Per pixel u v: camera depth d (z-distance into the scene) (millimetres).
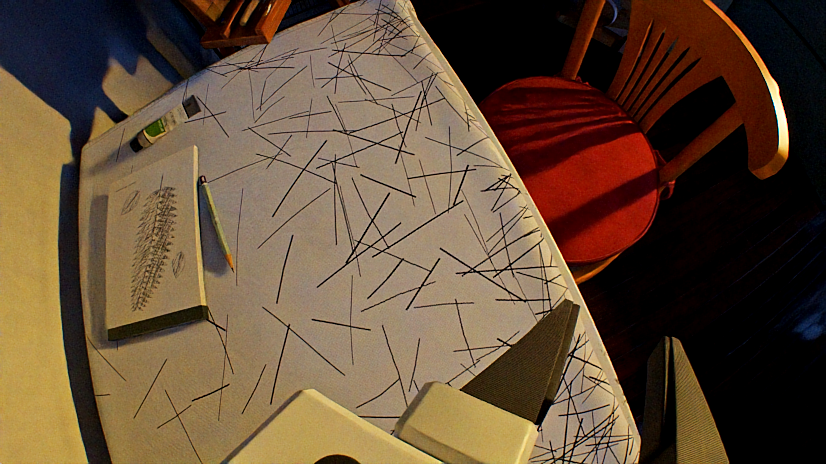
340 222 353
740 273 950
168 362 336
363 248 342
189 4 380
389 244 340
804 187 974
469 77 1294
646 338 957
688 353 918
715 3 941
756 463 754
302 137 388
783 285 903
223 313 343
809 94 808
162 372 334
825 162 838
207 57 1355
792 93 886
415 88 386
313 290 337
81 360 396
